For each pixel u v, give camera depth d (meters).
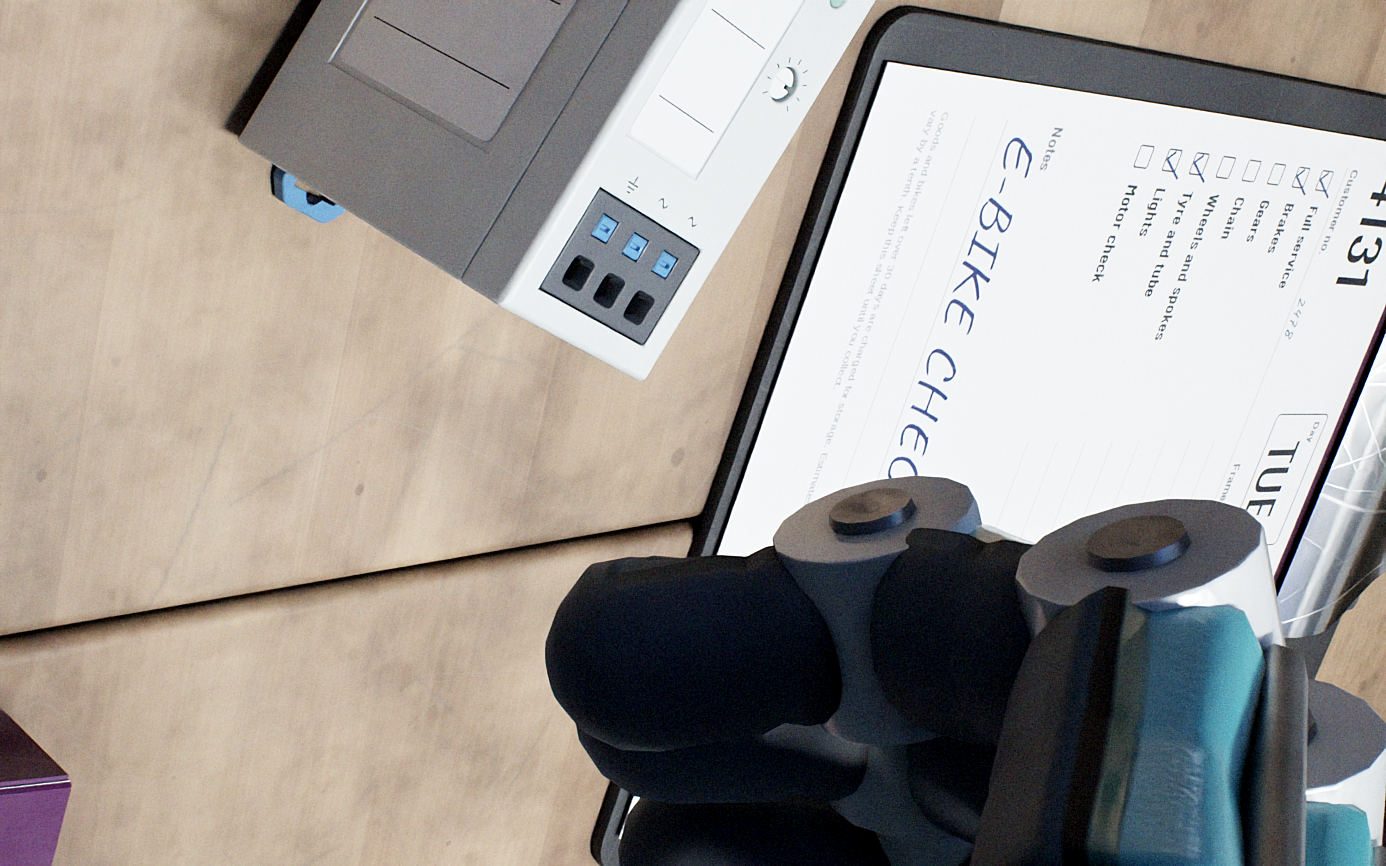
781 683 0.103
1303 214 0.532
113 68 0.327
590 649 0.104
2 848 0.343
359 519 0.393
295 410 0.374
